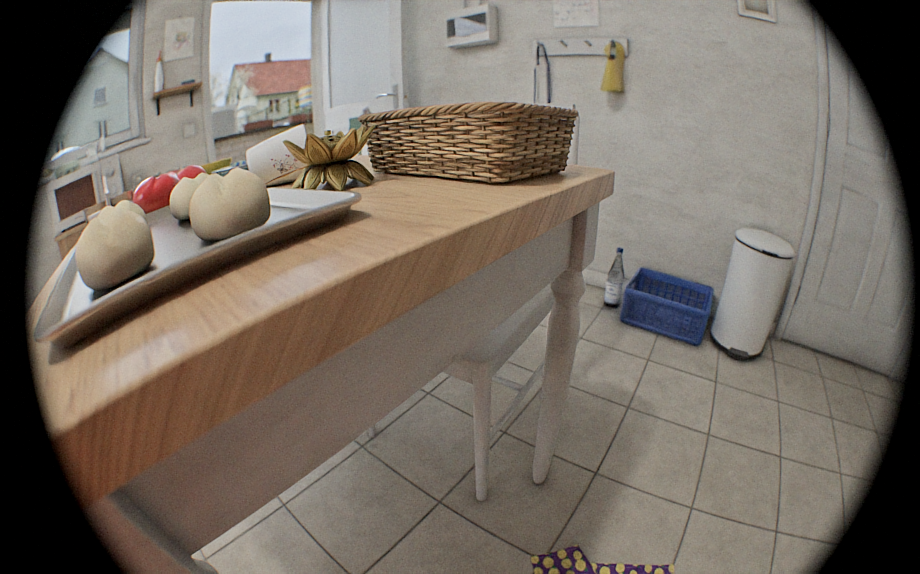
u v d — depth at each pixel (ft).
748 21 2.835
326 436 0.770
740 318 3.878
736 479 2.421
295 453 0.699
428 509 2.579
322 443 0.763
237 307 0.474
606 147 5.128
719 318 4.287
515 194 1.092
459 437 3.303
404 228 0.787
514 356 4.449
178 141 5.102
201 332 0.409
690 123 4.159
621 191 5.273
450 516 2.521
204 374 0.388
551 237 1.540
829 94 2.493
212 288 0.538
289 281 0.552
